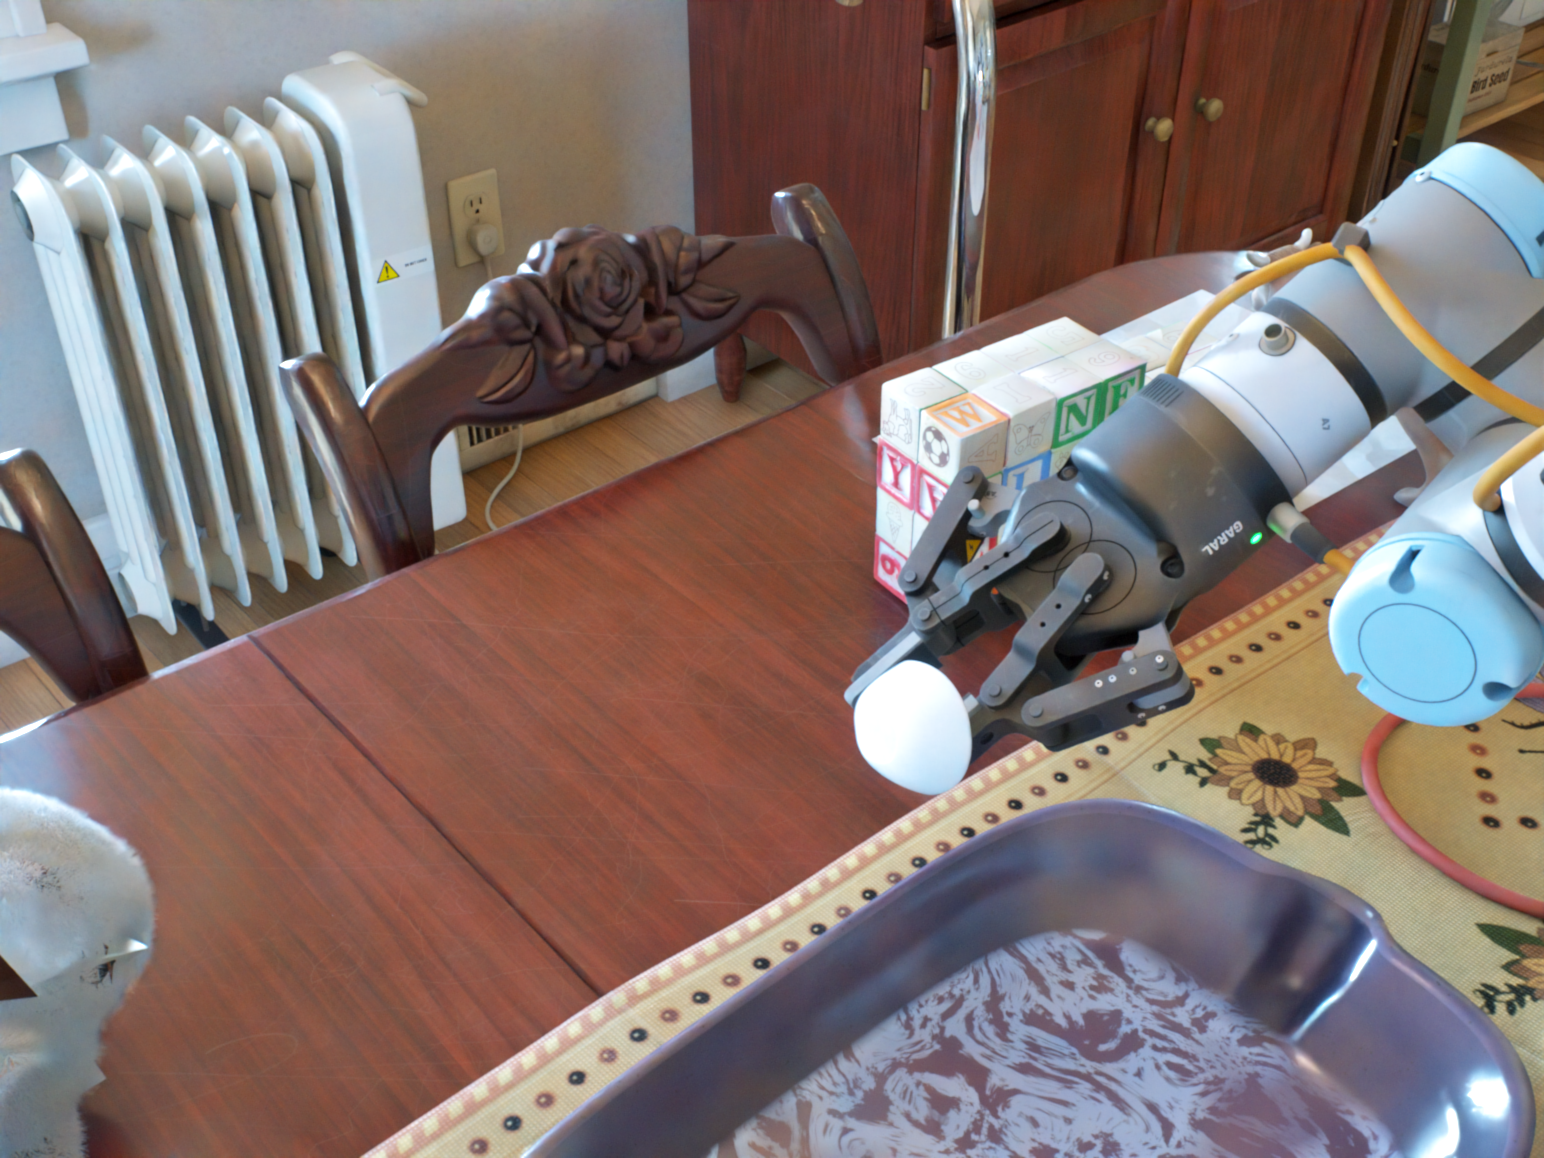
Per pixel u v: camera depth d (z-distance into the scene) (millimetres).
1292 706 904
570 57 2270
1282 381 676
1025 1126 695
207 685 919
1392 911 796
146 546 1972
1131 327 1215
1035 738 687
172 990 763
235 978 768
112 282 1850
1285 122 2470
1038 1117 698
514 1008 753
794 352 2402
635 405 2606
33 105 1874
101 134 1948
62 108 1912
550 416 1105
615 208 2422
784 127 2238
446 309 2323
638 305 1117
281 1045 740
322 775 866
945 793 851
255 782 862
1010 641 946
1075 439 931
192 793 857
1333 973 734
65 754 879
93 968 638
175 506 1972
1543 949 780
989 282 2227
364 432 1017
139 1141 705
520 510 2392
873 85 2083
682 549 1013
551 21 2230
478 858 821
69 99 1912
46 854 631
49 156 1925
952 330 1291
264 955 777
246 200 1835
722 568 998
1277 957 748
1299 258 680
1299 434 677
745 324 2466
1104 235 2331
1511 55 3067
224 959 776
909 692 633
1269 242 2582
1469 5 2889
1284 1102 705
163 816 845
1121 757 872
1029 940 765
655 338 1124
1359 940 727
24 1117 646
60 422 2066
